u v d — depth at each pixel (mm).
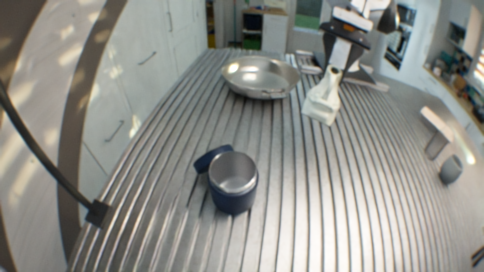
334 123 553
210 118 567
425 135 528
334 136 512
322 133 530
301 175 422
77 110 643
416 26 1473
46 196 470
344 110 605
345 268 265
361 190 383
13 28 204
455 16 731
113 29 743
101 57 730
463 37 792
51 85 465
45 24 335
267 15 2544
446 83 1195
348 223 333
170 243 312
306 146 485
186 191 394
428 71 1441
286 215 355
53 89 480
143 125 548
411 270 223
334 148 492
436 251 227
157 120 563
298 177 418
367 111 609
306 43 3181
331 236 315
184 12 1495
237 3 2824
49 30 367
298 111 592
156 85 1328
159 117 573
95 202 345
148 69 1178
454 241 215
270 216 355
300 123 568
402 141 498
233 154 350
